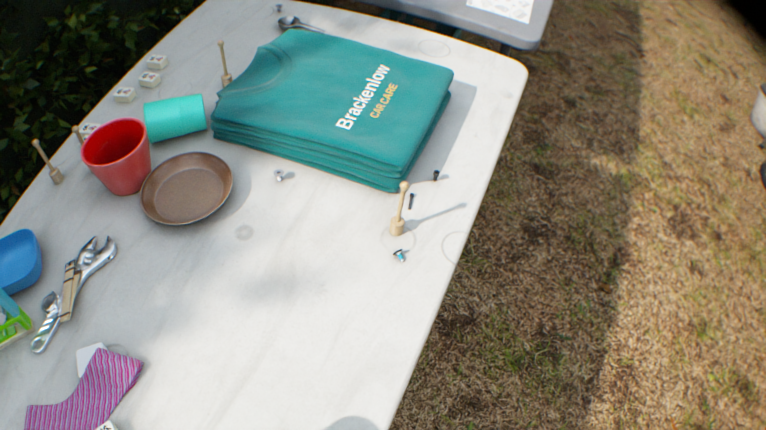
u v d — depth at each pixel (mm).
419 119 769
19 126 899
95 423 685
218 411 695
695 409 1459
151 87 883
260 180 806
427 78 803
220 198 790
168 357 717
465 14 965
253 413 694
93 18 900
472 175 811
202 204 788
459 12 967
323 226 778
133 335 728
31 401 699
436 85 794
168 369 712
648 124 1847
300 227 778
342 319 733
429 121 771
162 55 919
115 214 791
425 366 1509
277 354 718
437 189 801
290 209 788
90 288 751
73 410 692
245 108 785
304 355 718
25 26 817
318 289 747
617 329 1546
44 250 775
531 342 1531
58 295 734
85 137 825
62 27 925
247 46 918
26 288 754
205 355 718
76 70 978
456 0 985
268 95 795
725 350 1531
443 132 840
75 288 732
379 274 754
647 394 1483
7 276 756
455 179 808
